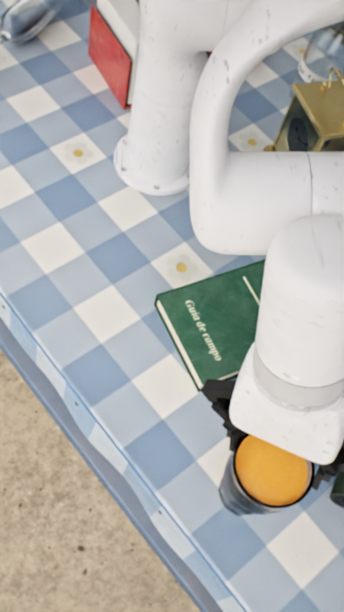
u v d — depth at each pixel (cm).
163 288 79.5
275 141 91.3
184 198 87.5
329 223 37.7
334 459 54.4
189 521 65.5
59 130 90.3
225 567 63.6
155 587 129.9
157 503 67.0
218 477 68.4
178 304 75.7
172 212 85.9
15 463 138.3
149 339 75.6
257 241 41.9
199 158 40.2
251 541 65.4
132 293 78.4
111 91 96.1
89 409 70.2
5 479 136.2
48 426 143.8
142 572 131.0
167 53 67.3
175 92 72.4
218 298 77.0
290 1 35.9
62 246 80.3
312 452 51.5
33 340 74.1
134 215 84.6
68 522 133.8
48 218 82.2
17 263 78.0
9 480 136.2
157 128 77.8
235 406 52.4
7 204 82.2
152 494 67.1
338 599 63.7
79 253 80.2
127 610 126.7
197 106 39.9
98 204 84.6
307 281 35.2
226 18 64.0
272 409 48.9
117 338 75.0
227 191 40.6
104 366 72.9
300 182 40.4
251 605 62.1
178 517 65.5
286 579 63.9
